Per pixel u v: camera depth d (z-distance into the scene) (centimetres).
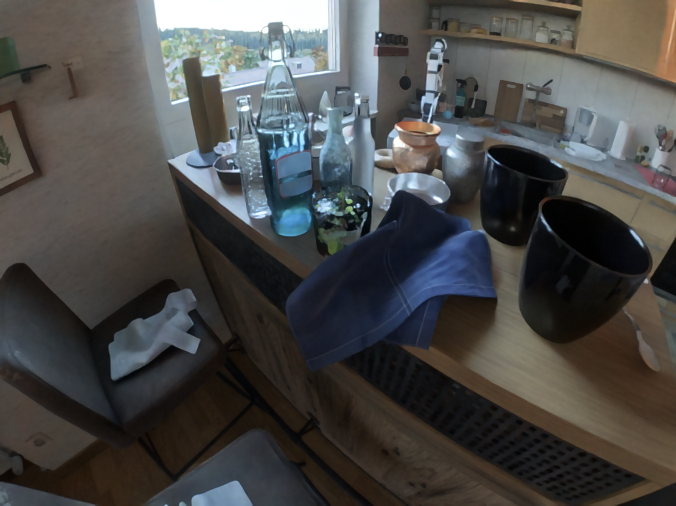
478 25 171.0
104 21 51.8
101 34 52.6
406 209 38.7
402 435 43.1
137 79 65.6
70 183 58.1
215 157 76.4
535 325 26.2
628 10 84.8
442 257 34.6
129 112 67.0
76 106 53.9
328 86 166.8
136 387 52.2
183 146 107.3
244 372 123.9
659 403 14.7
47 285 56.9
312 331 32.9
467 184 49.0
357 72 172.4
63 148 54.1
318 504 36.9
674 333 99.2
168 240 90.5
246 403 110.2
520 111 183.4
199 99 71.9
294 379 76.9
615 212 115.9
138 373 55.5
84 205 63.1
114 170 68.4
